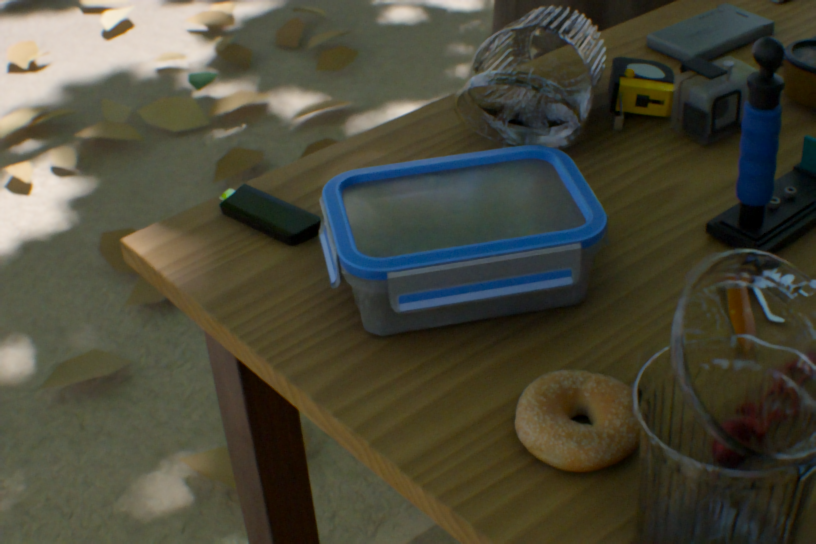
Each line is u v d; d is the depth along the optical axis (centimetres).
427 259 83.1
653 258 94.3
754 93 87.3
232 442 113.8
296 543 120.1
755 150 89.4
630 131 111.6
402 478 76.5
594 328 87.4
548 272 85.2
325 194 91.1
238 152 274.9
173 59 323.9
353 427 80.0
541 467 75.9
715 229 95.4
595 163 107.0
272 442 111.3
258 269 96.0
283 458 113.3
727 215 95.5
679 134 110.7
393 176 93.4
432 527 178.2
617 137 110.7
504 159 94.6
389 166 93.9
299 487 116.6
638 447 76.9
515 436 78.5
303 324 89.7
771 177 91.0
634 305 89.4
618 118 107.7
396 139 112.4
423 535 176.9
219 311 91.6
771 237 93.3
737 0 137.3
